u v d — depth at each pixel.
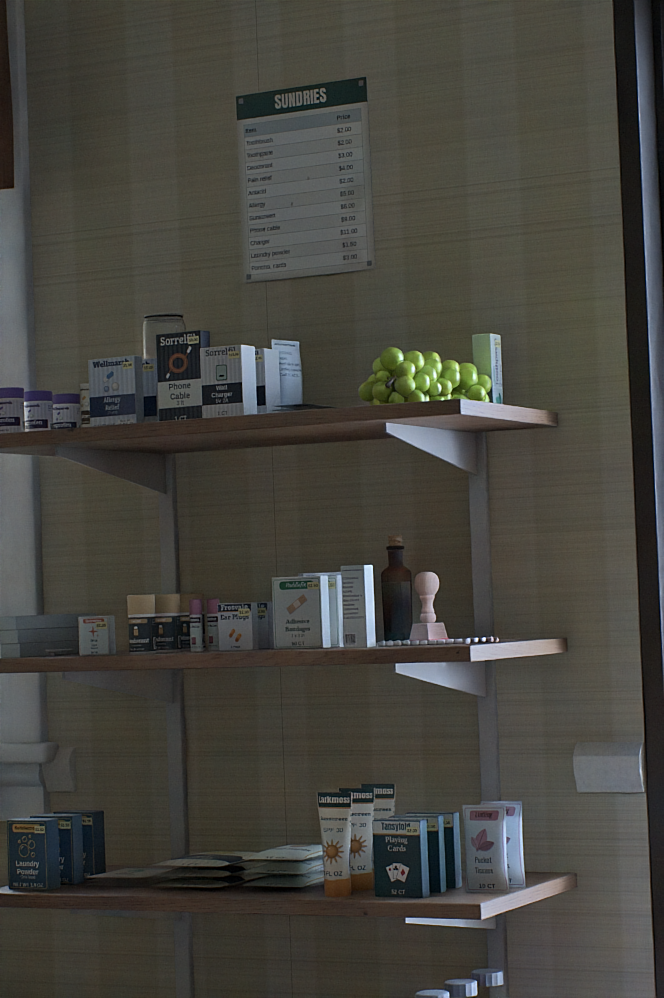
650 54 3.198
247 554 3.386
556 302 3.191
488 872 2.963
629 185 3.150
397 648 2.921
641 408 3.136
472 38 3.251
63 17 3.537
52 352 3.534
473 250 3.244
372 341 3.308
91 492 3.500
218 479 3.409
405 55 3.294
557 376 3.188
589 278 3.171
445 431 3.135
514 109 3.222
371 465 3.305
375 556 3.299
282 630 3.088
